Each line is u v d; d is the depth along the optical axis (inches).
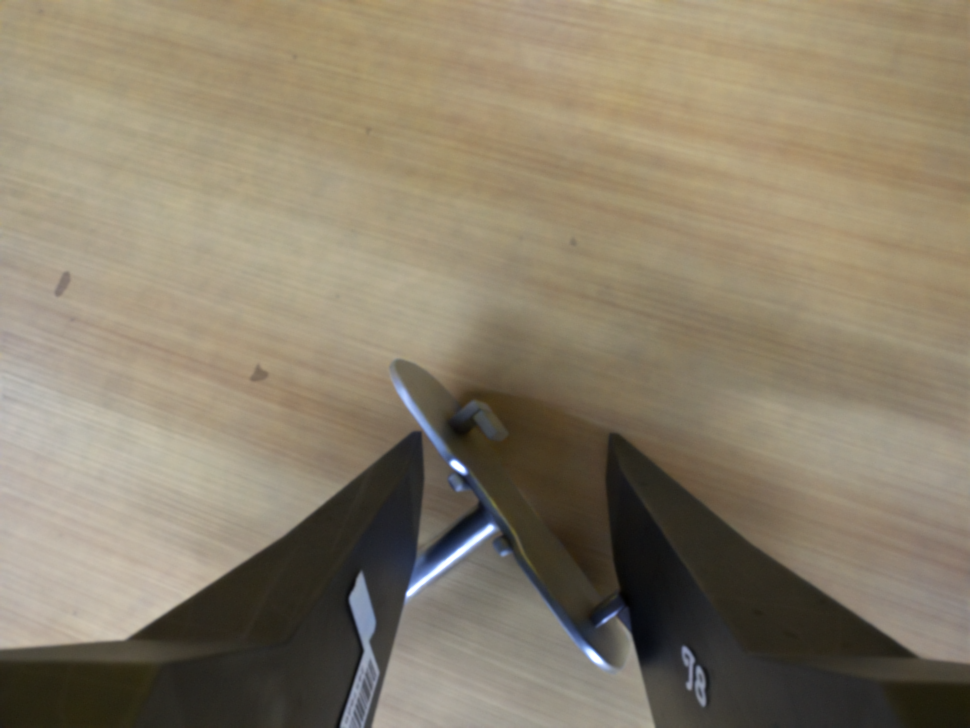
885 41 5.95
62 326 6.08
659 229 5.73
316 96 6.42
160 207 6.29
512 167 6.02
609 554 5.12
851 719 2.07
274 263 6.03
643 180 5.86
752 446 5.21
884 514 5.00
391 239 5.97
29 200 6.45
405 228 5.98
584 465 5.31
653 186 5.83
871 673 2.10
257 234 6.12
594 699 4.89
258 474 5.56
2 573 5.57
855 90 5.86
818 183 5.69
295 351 5.80
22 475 5.77
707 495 5.16
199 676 2.19
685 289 5.58
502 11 6.44
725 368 5.38
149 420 5.78
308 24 6.63
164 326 5.98
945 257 5.42
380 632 4.01
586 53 6.23
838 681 2.12
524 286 5.73
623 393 5.42
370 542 3.71
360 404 5.62
